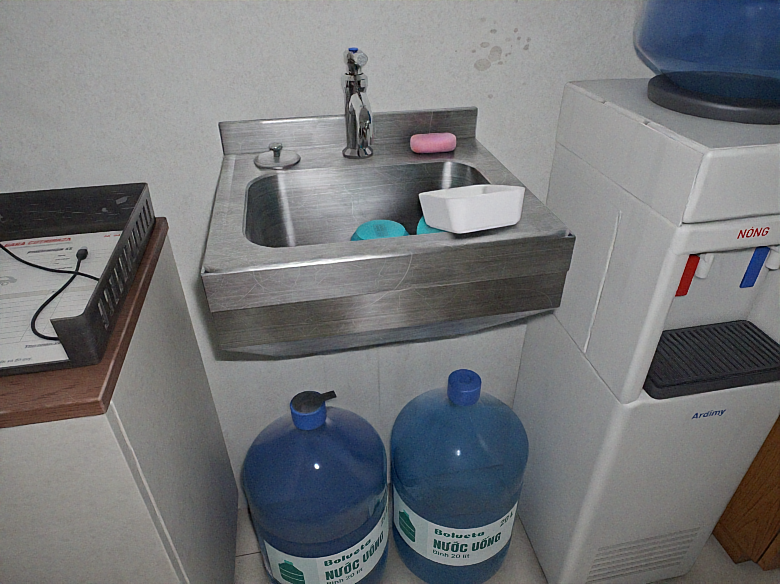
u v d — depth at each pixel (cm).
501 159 90.6
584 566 100.3
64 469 56.1
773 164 57.1
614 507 90.4
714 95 64.2
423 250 55.6
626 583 108.1
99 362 54.8
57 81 71.5
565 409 93.4
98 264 70.2
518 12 78.1
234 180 71.8
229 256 54.7
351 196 78.0
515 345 115.7
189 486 81.0
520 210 59.1
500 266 58.5
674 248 61.6
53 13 67.3
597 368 81.2
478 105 84.6
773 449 100.2
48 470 55.7
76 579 66.6
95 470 57.0
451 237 57.8
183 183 82.3
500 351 115.8
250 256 54.7
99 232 77.7
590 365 83.4
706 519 99.5
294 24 73.2
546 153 91.6
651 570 106.9
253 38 73.2
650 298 66.7
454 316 61.4
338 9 73.3
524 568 115.5
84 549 63.8
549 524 106.1
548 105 86.9
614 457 82.3
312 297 55.9
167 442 72.4
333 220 79.2
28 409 49.8
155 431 67.8
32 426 52.2
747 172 57.0
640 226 67.0
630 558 102.1
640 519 94.5
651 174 63.7
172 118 76.9
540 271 60.0
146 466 62.9
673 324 84.2
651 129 62.8
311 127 80.2
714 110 63.1
